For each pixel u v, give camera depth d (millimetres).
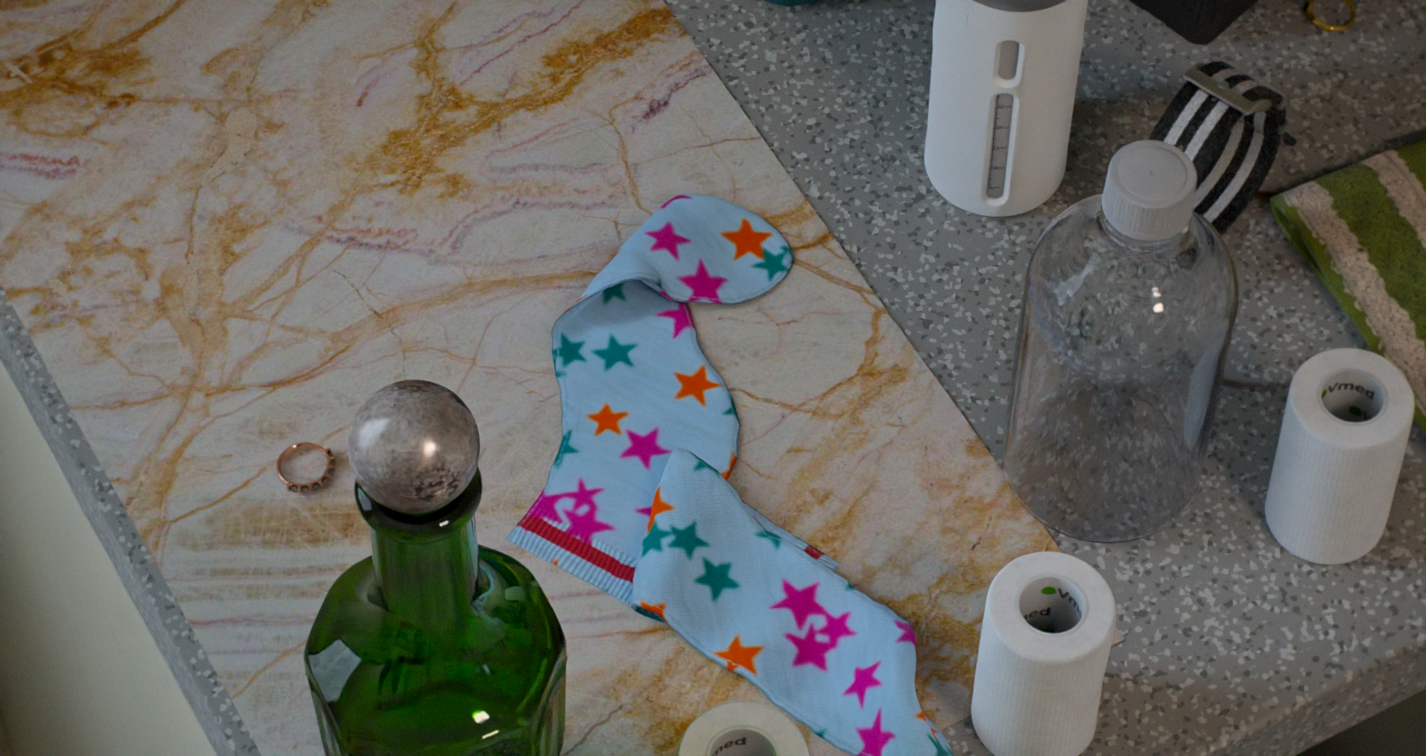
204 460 1405
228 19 1532
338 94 1509
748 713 1254
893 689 1324
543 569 1377
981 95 1416
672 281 1441
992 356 1435
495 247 1464
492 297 1450
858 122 1502
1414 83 1514
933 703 1344
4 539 1719
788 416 1417
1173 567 1379
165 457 1406
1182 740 1336
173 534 1386
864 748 1327
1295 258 1462
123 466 1404
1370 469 1329
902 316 1446
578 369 1427
